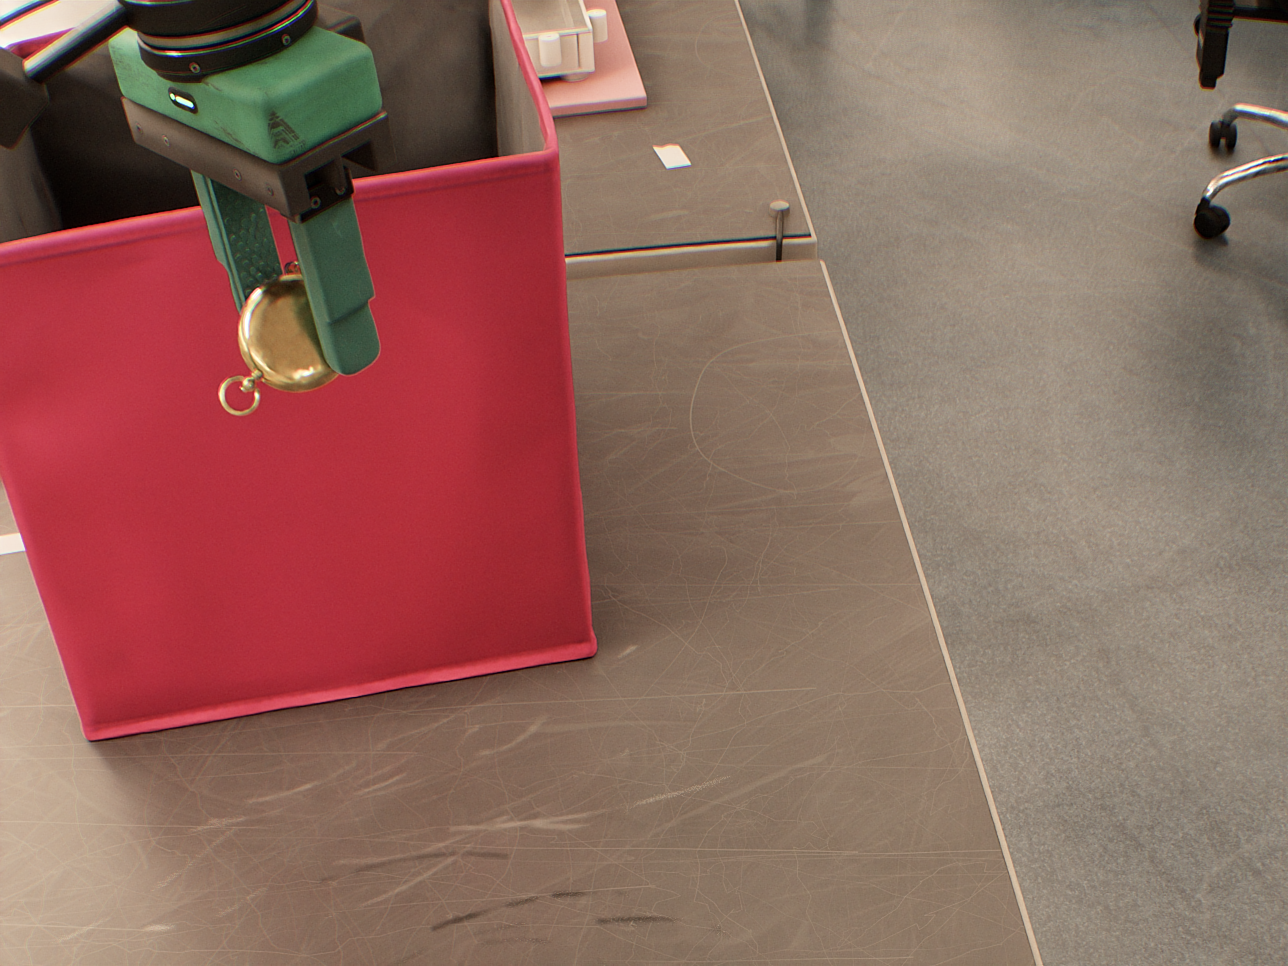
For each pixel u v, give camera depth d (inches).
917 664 36.82
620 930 32.07
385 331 30.45
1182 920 76.93
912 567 38.95
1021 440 100.77
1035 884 78.28
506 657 36.52
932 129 128.92
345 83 22.13
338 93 22.14
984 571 92.69
